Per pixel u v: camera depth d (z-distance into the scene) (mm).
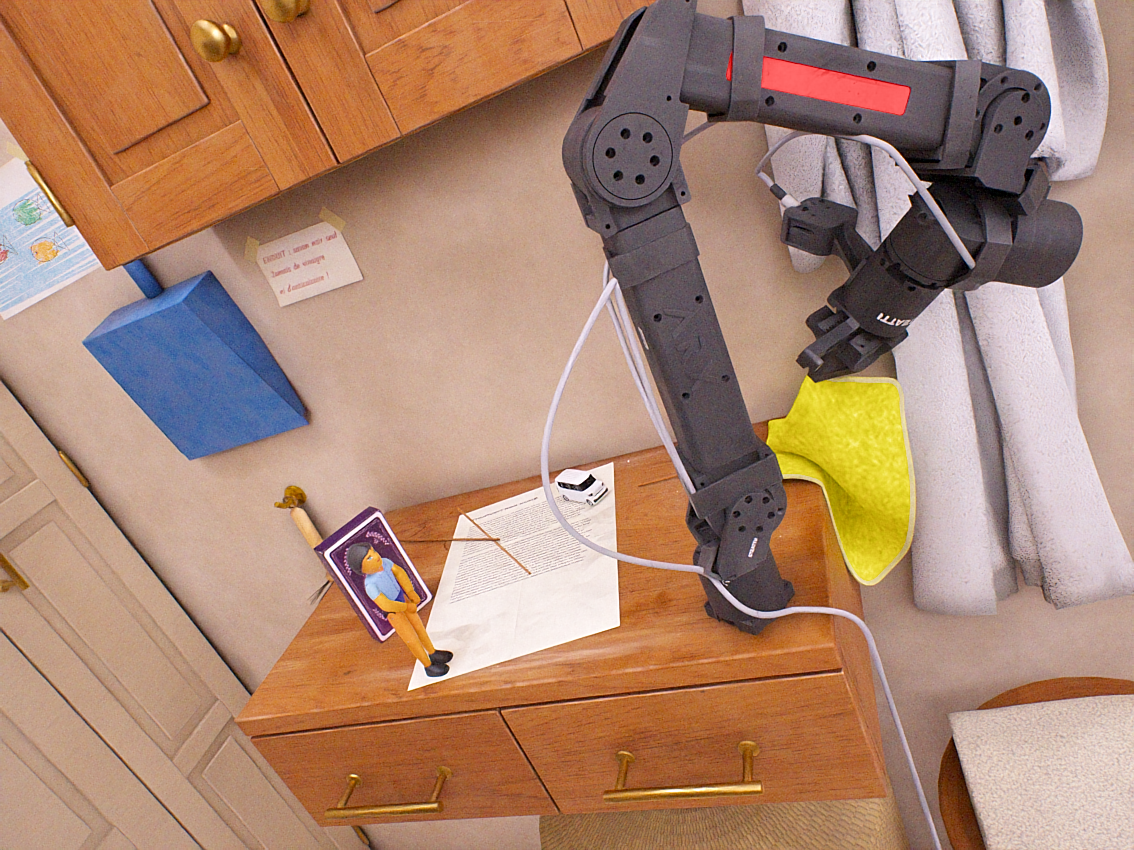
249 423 1023
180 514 1184
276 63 632
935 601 847
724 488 550
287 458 1078
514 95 767
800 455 774
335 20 604
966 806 815
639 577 720
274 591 1226
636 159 450
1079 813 728
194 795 1223
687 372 520
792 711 602
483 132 792
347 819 828
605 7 558
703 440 541
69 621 1117
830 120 479
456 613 788
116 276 987
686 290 500
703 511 552
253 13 616
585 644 669
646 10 442
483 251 857
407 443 1017
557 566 789
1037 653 960
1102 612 910
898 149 541
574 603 724
